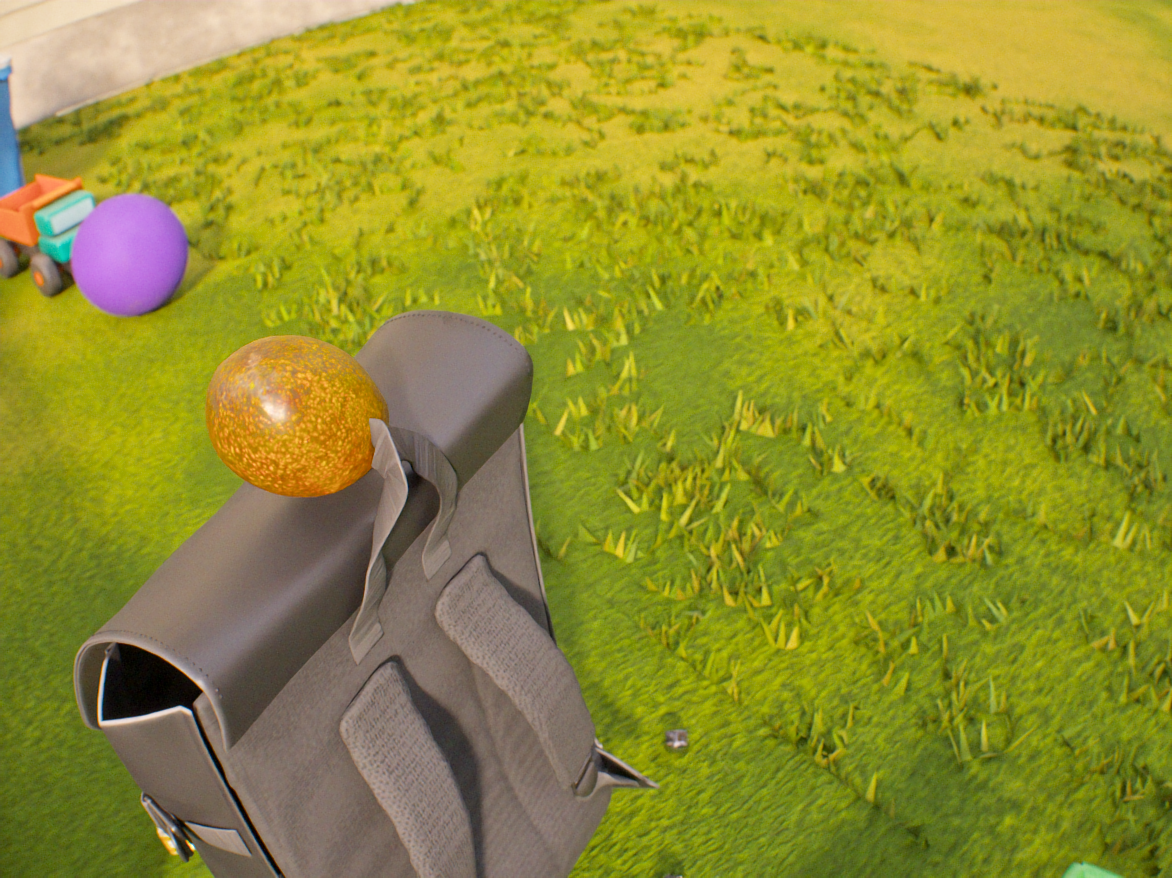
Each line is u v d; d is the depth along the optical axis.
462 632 0.567
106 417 1.400
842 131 2.087
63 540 1.173
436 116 2.399
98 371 1.516
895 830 0.787
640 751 0.882
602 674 0.959
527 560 0.655
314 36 3.405
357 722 0.496
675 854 0.792
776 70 2.548
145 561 1.132
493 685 0.643
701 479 1.175
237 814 0.442
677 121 2.206
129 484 1.260
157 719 0.392
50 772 0.879
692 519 1.135
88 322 1.667
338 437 0.424
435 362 0.550
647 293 1.560
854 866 0.764
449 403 0.531
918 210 1.731
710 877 0.771
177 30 3.221
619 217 1.779
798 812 0.814
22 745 0.906
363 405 0.437
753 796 0.832
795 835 0.796
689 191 1.881
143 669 0.481
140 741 0.399
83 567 1.129
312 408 0.413
